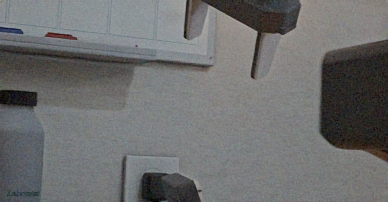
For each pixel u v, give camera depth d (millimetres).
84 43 941
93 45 947
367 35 1261
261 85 1149
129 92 1040
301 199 1182
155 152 1058
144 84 1052
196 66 1094
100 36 1008
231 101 1122
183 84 1082
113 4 1018
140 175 1035
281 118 1166
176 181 828
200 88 1096
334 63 209
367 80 195
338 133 205
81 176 1002
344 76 204
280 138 1164
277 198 1159
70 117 997
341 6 1234
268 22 642
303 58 1191
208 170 1099
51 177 981
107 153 1021
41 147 865
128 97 1039
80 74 1005
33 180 850
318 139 1202
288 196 1170
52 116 984
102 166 1017
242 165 1129
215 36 1099
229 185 1116
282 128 1167
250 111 1138
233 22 1127
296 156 1179
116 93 1031
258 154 1143
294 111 1179
